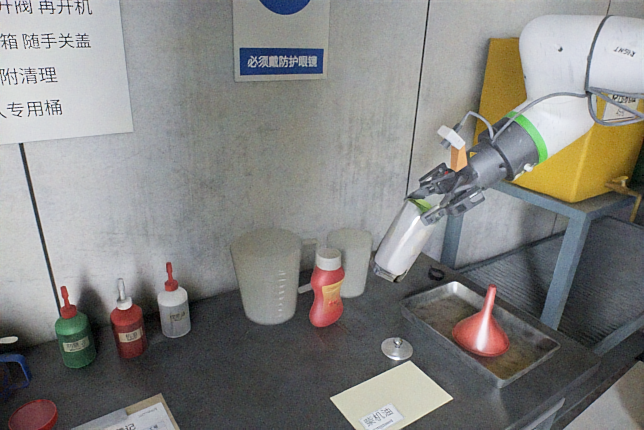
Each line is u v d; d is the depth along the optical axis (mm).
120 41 792
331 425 747
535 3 1376
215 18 872
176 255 1014
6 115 736
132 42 807
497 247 1774
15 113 743
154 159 908
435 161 1382
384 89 1170
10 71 717
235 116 971
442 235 1540
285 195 1120
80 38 756
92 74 787
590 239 1893
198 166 966
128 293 982
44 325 903
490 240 1725
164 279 1019
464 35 1257
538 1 1381
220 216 1040
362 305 1084
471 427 751
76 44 756
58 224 850
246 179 1043
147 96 856
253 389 816
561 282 1192
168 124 898
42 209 824
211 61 899
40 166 797
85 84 787
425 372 874
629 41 536
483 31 1293
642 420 723
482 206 1611
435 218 718
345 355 914
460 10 1215
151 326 974
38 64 736
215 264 1080
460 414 777
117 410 739
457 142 701
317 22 992
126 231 930
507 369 886
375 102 1169
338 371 869
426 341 964
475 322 944
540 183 1215
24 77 731
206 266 1068
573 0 1479
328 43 1030
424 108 1274
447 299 1119
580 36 575
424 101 1264
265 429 733
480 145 731
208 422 741
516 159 699
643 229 2020
